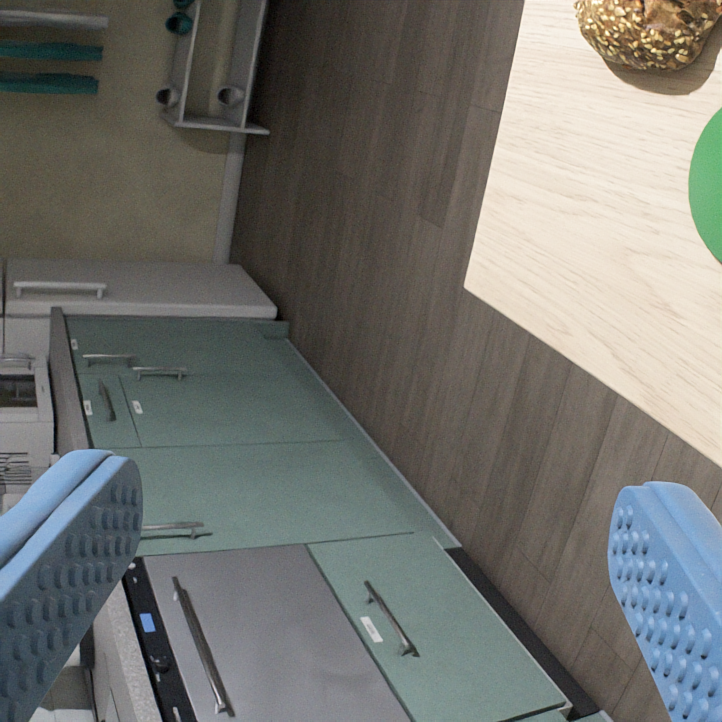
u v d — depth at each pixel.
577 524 1.562
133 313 2.815
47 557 0.083
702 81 0.394
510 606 1.753
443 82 2.023
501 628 1.566
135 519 0.115
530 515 1.705
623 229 0.460
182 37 3.133
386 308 2.325
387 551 1.763
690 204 0.403
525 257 0.551
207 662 1.273
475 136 1.894
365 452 2.329
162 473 1.893
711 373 0.399
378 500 1.967
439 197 2.053
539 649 1.621
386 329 2.325
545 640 1.639
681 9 0.374
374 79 2.390
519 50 0.548
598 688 1.473
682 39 0.380
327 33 2.729
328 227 2.710
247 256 3.530
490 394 1.851
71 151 3.279
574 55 0.493
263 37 3.392
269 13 3.327
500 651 1.497
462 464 1.957
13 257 3.365
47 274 2.930
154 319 2.825
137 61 3.227
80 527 0.094
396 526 1.871
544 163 0.528
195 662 1.324
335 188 2.657
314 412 2.365
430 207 2.095
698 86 0.397
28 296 2.681
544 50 0.522
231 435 2.139
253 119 3.488
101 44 3.129
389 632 1.503
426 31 2.096
